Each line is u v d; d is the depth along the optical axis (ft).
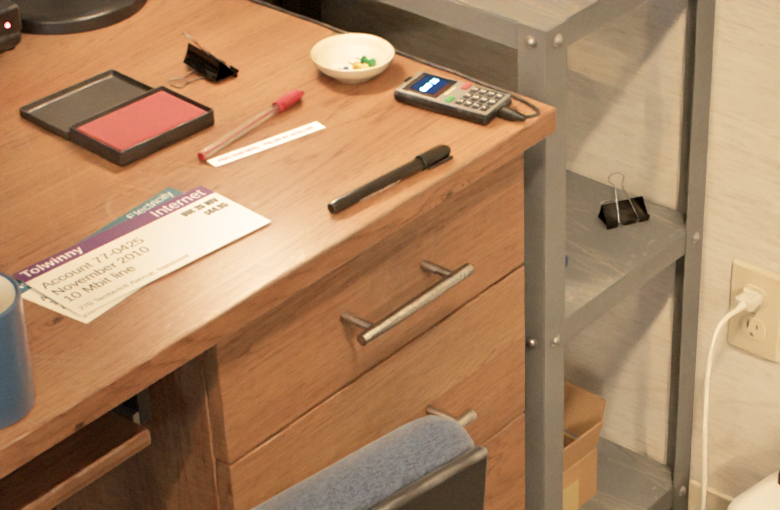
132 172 6.117
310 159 6.212
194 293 5.615
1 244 5.779
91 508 6.510
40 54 6.693
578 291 7.393
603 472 8.514
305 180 6.113
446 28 8.157
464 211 6.486
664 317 8.233
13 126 6.312
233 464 5.993
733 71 7.451
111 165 6.145
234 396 5.875
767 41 7.302
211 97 6.501
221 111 6.431
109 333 5.451
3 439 5.074
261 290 5.645
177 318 5.517
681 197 7.817
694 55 7.322
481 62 8.137
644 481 8.475
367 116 6.436
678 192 7.876
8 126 6.311
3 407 5.063
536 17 6.576
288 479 6.234
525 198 6.900
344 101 6.509
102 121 6.260
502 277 6.831
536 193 6.860
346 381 6.296
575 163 8.109
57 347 5.392
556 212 6.934
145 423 6.105
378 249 6.186
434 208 6.347
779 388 8.063
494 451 7.167
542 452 7.467
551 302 7.119
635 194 8.007
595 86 7.859
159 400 6.006
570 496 8.232
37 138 6.258
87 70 6.616
